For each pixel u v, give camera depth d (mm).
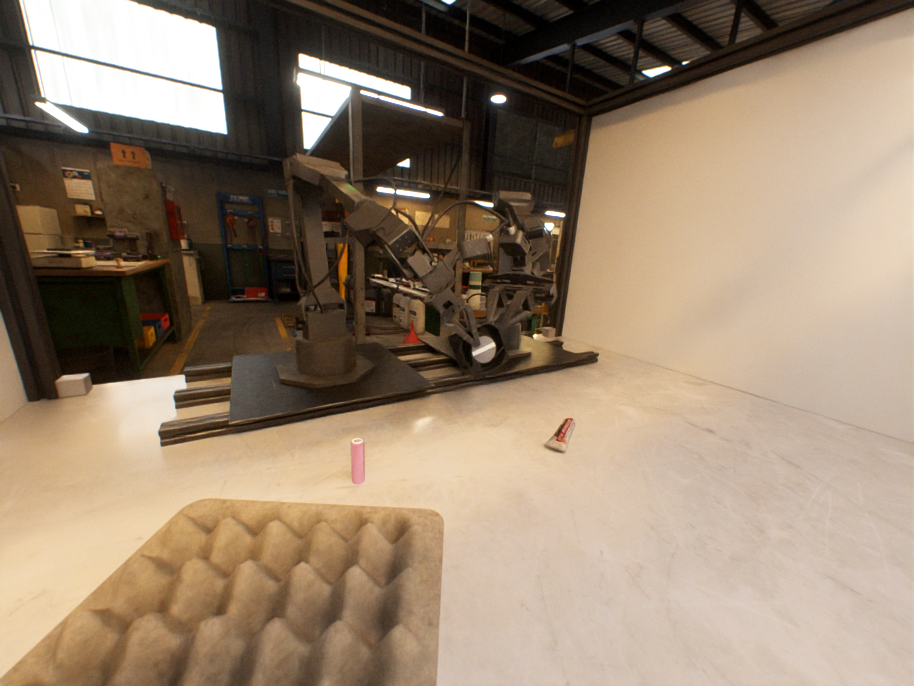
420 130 1617
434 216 8340
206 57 5785
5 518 390
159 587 299
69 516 398
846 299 732
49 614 296
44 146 4978
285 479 479
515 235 606
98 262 2656
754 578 366
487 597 330
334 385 714
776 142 803
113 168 3272
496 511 440
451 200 8456
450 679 266
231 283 6567
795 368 811
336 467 510
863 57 682
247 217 6432
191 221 6033
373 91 2684
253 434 584
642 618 319
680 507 465
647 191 1064
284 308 6049
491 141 8616
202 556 340
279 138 6380
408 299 2160
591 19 5980
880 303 693
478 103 8442
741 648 298
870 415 719
